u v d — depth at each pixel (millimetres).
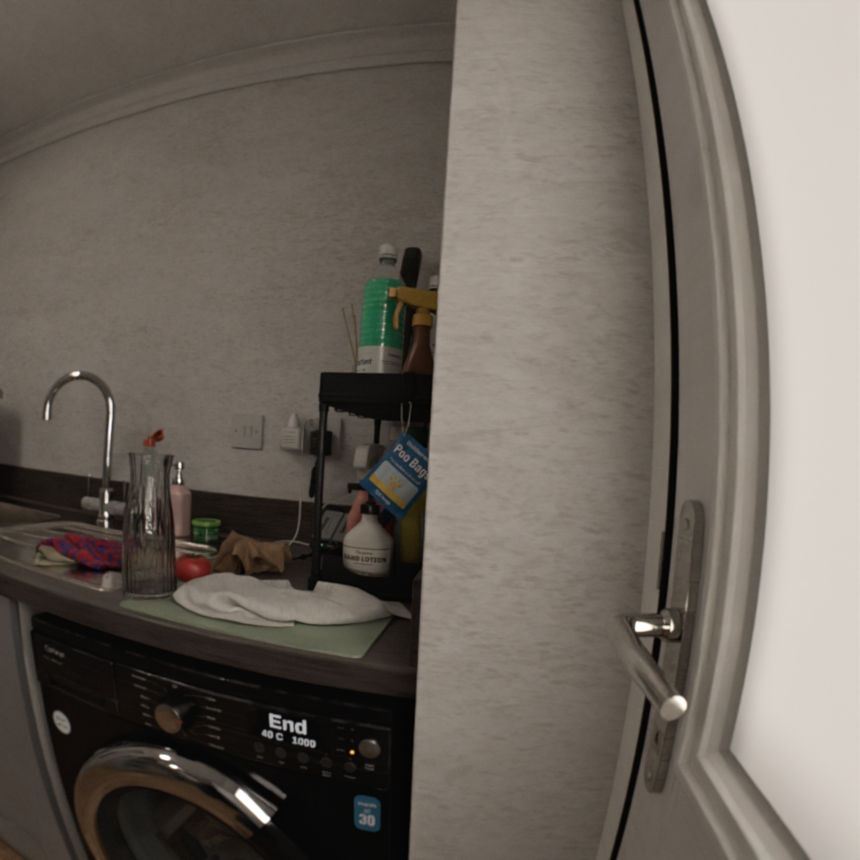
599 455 417
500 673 416
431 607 427
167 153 1266
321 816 509
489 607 421
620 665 403
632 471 413
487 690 417
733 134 245
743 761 205
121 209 1274
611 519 413
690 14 259
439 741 419
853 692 136
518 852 401
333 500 1135
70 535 734
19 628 593
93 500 1071
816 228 182
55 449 1255
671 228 369
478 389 433
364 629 585
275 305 1182
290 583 774
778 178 210
